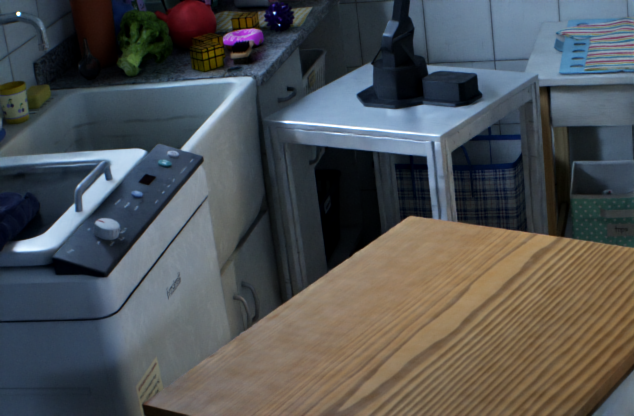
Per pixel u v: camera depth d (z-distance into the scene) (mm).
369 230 4559
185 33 3535
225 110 3090
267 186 3473
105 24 3459
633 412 2138
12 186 2681
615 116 3676
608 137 4315
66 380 2335
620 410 2091
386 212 3835
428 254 2523
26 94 3153
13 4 3252
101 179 2540
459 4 4167
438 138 3102
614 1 4108
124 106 3362
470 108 3251
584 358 2142
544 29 4061
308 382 2138
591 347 2172
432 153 3129
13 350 2319
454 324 2273
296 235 3454
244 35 3567
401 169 4100
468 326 2263
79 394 2344
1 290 2266
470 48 4230
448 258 2501
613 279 2378
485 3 4156
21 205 2363
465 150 4002
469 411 2028
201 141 2928
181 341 2583
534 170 3549
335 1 3991
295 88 3586
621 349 2159
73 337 2293
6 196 2398
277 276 3586
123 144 3411
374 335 2259
